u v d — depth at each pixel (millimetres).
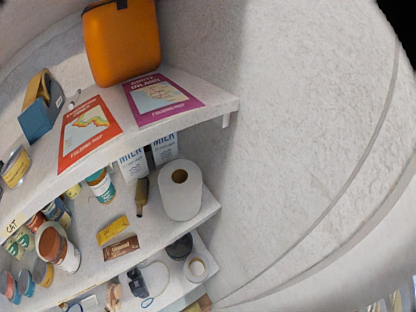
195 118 213
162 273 695
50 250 247
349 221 99
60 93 302
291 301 157
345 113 93
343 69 72
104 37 217
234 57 201
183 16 238
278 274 246
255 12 123
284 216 243
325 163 142
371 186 67
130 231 416
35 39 153
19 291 227
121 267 358
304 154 168
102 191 422
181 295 636
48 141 207
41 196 137
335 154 124
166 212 436
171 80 297
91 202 475
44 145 201
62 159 160
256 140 244
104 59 253
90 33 196
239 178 330
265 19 119
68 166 150
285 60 133
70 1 116
